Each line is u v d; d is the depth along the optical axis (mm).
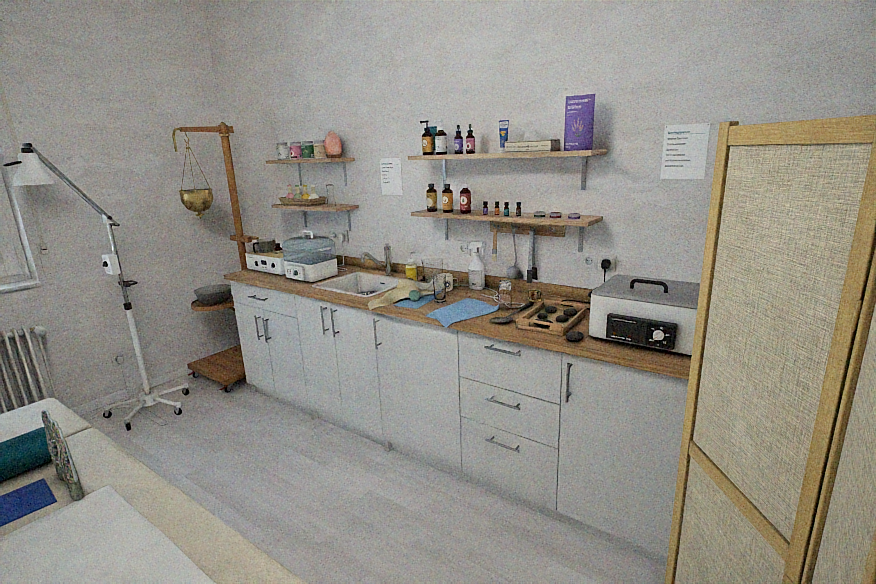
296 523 2245
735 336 1055
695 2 1852
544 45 2222
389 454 2731
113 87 3200
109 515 1450
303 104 3239
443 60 2544
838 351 780
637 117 2070
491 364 2139
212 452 2813
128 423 3067
